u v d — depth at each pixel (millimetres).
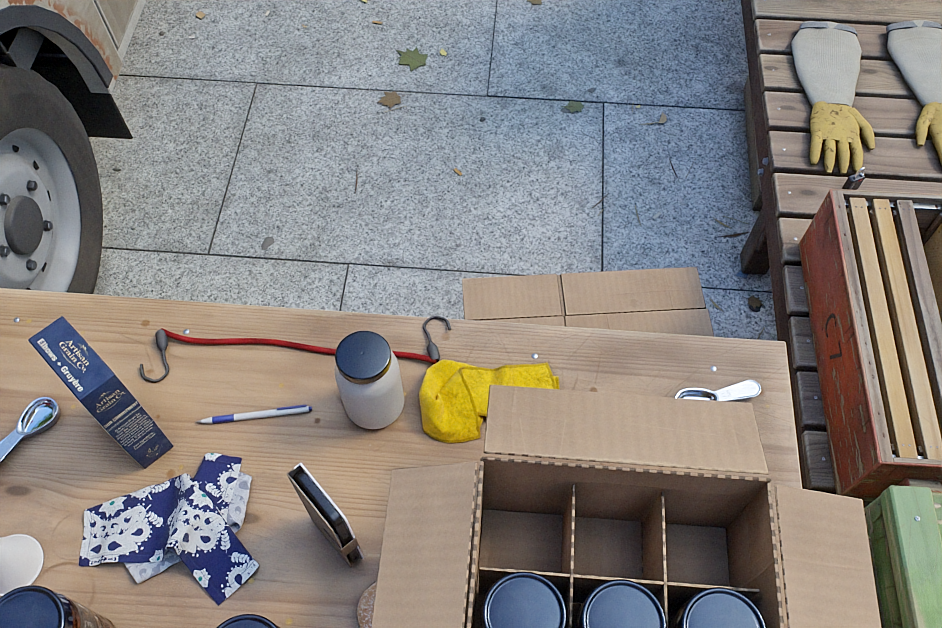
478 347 1161
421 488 909
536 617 830
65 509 1052
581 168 2264
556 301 1794
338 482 1068
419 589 853
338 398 1125
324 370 1145
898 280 1398
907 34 1874
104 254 2135
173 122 2349
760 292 2072
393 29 2528
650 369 1144
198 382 1137
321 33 2521
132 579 1010
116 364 1151
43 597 850
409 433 1100
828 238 1479
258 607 994
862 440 1298
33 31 1746
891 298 1390
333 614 989
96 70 1915
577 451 900
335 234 2162
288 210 2200
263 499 1057
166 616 989
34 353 1160
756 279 2090
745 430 929
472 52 2479
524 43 2495
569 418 936
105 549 1014
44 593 852
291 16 2557
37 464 1081
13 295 1205
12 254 1753
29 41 1735
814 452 1423
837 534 873
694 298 1796
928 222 1516
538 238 2154
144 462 1065
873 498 1364
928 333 1349
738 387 1115
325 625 983
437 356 1138
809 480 1403
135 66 2457
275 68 2451
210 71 2446
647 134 2321
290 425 1106
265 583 1007
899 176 1717
